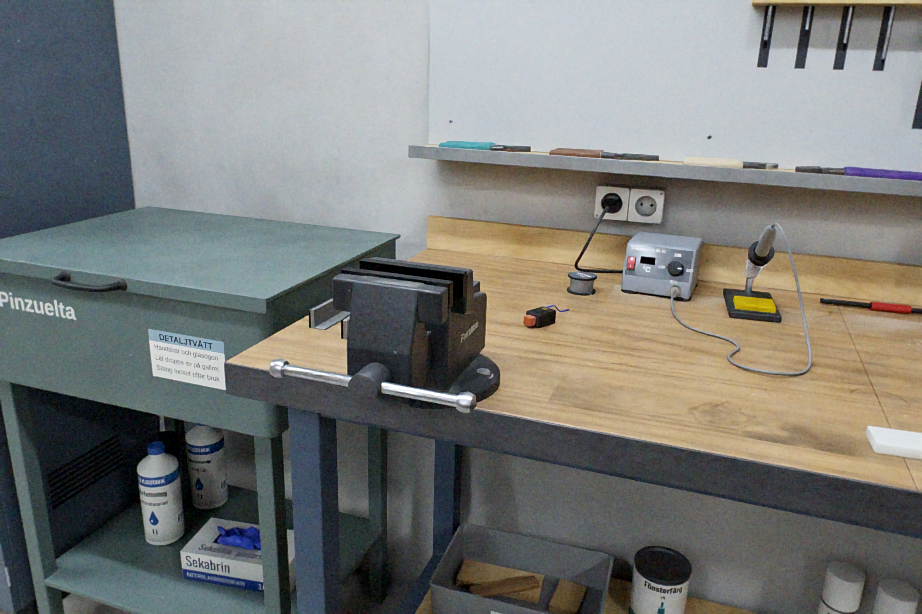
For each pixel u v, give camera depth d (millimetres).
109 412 1847
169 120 1737
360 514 1880
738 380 948
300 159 1648
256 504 1833
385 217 1618
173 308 1189
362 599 1824
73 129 1635
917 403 898
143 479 1614
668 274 1268
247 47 1614
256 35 1599
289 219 1703
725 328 1140
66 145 1623
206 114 1698
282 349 999
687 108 1319
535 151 1435
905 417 860
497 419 838
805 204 1327
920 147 1216
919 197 1263
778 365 1001
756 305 1181
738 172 1227
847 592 1357
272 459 1238
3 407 1432
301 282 1204
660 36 1301
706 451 770
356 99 1562
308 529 1071
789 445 785
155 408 1266
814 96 1247
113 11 1696
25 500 1491
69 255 1313
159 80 1715
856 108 1231
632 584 1503
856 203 1298
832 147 1259
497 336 1074
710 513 1557
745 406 874
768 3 1194
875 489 718
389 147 1568
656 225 1426
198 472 1770
